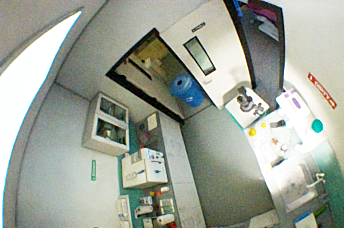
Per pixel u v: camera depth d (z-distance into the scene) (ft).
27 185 2.363
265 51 8.459
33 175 2.740
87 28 3.939
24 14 0.356
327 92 1.450
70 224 2.827
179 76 9.617
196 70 6.099
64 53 3.403
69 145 4.639
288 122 3.757
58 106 4.935
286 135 3.720
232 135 7.922
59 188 3.345
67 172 3.971
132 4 3.725
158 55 16.543
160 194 5.807
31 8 0.384
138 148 8.194
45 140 3.774
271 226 2.757
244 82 7.241
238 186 6.339
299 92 2.626
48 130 4.064
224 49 5.313
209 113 9.639
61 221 2.642
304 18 1.159
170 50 5.539
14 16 0.275
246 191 5.927
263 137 4.256
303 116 2.383
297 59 2.056
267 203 4.881
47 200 2.704
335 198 1.309
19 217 1.485
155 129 7.980
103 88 6.395
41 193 2.661
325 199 1.713
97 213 3.956
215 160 7.915
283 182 3.478
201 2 4.027
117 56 5.255
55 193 3.107
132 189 6.107
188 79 8.920
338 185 1.271
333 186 1.508
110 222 4.106
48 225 2.167
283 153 3.390
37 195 2.494
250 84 7.464
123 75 6.578
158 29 4.716
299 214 2.200
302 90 2.430
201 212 6.442
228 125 8.365
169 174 6.125
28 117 2.179
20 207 1.723
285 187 3.338
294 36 1.723
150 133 8.097
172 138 8.470
